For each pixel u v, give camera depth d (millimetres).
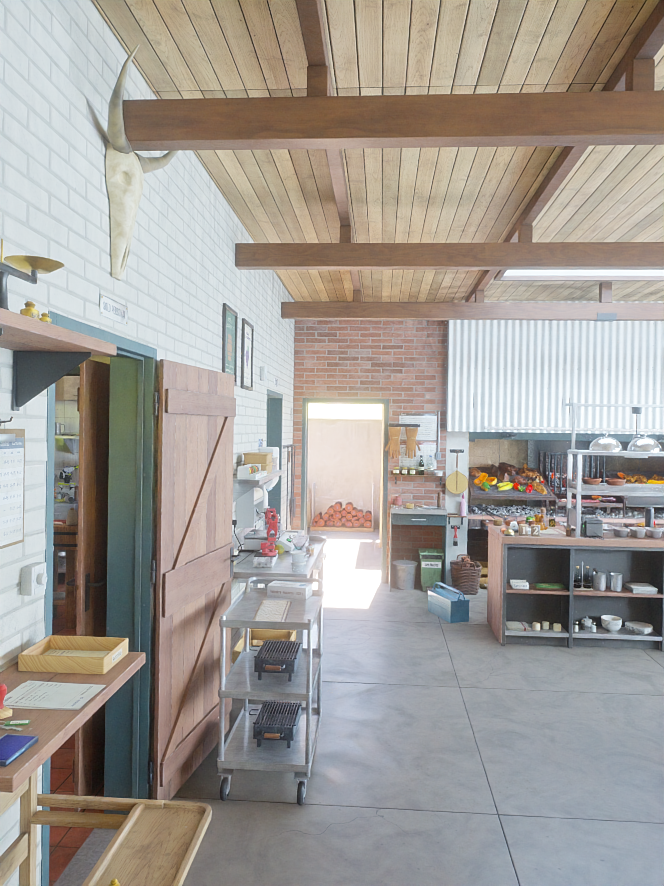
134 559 3009
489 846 2842
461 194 4150
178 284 3352
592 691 4565
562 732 3933
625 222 4643
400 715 4131
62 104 2118
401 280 6561
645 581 5661
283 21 2411
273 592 3648
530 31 2447
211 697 3607
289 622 3124
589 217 4549
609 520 7504
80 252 2261
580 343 7431
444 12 2344
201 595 3405
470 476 8298
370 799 3188
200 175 3717
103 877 1454
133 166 2482
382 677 4758
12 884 1903
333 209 4468
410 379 7645
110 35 2474
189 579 3259
